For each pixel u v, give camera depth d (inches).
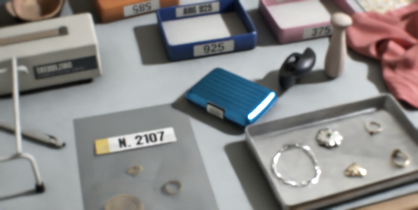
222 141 30.39
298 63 32.07
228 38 35.13
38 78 32.67
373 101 31.59
